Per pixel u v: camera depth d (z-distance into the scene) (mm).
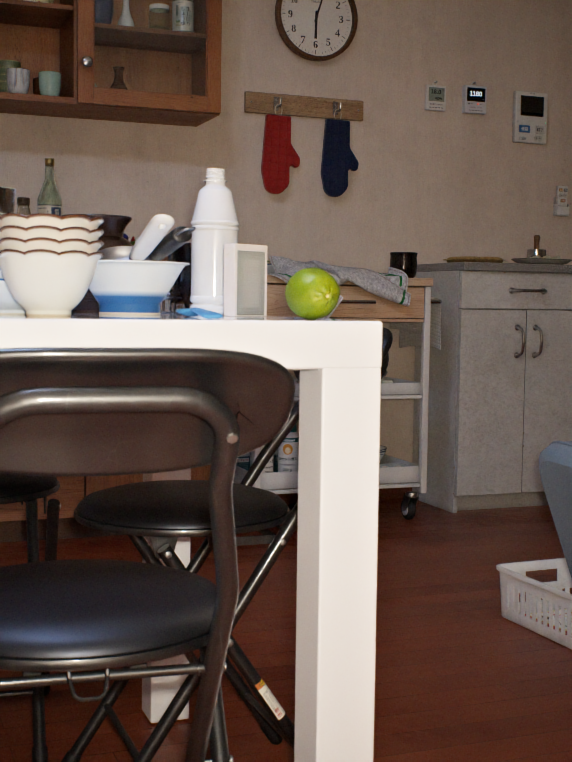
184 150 3746
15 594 1015
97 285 1377
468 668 2207
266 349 1137
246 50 3798
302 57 3844
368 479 1188
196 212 1518
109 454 835
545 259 3914
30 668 913
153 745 1470
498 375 3841
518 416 3881
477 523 3665
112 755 1763
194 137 3755
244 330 1127
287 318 1280
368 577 1196
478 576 2953
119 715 1933
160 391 783
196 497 1526
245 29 3792
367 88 3966
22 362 766
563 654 2303
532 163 4228
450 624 2508
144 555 1711
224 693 2048
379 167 4005
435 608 2637
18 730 1859
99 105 3372
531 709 1988
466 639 2397
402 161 4035
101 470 840
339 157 3884
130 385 799
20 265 1156
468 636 2419
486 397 3830
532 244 4253
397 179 4033
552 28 4218
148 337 1092
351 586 1190
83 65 3302
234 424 813
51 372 778
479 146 4142
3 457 818
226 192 1516
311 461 1193
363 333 1174
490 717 1947
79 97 3329
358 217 3989
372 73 3969
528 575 2971
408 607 2643
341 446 1174
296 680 1243
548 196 4263
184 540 1886
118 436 826
